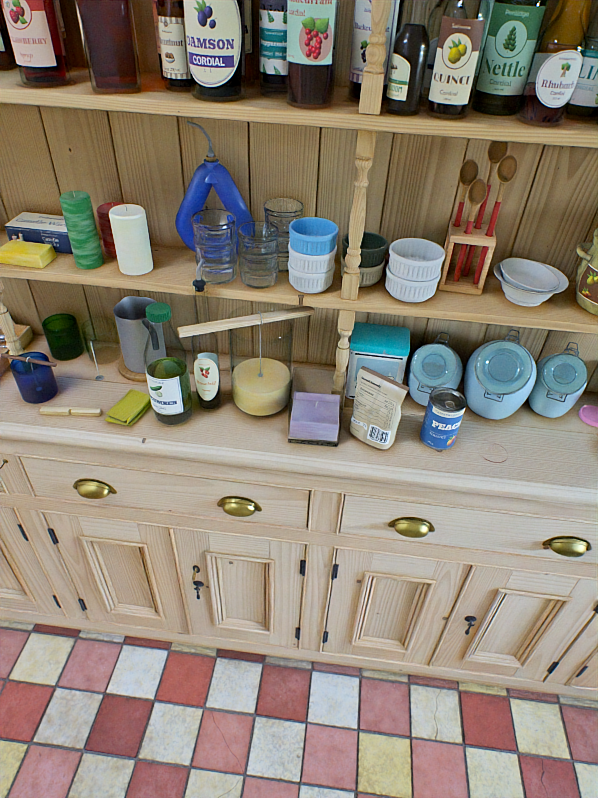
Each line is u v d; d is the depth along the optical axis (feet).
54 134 3.564
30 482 4.348
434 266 3.336
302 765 5.071
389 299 3.525
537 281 3.600
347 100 2.921
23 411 3.949
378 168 3.469
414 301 3.500
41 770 4.948
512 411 3.986
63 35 3.066
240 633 5.571
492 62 2.671
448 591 4.639
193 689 5.525
